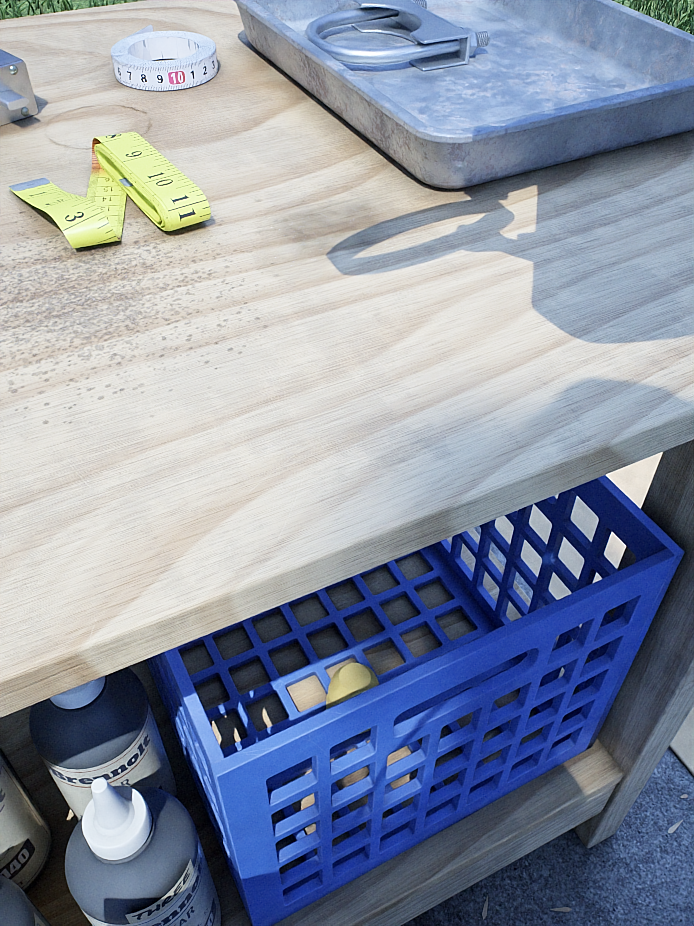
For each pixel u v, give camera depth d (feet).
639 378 1.004
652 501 1.871
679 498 1.786
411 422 0.944
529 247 1.218
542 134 1.313
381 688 1.542
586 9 1.718
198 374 1.003
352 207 1.299
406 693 1.569
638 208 1.304
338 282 1.148
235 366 1.014
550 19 1.809
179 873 1.652
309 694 2.546
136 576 0.787
